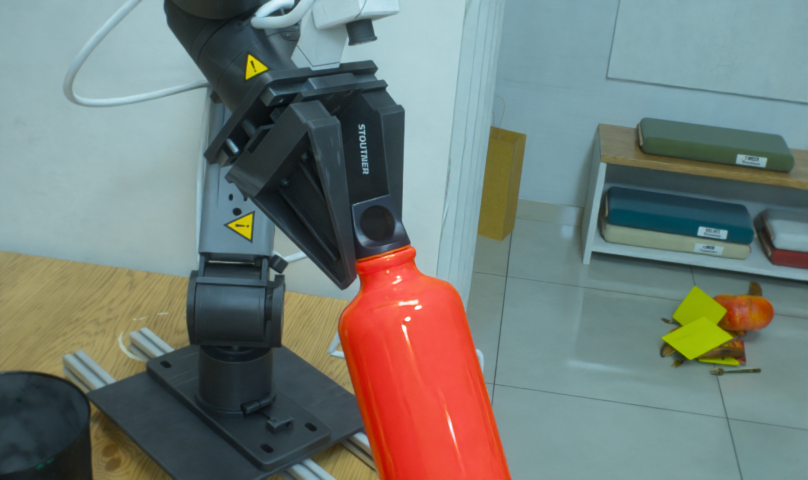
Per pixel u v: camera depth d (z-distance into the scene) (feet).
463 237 6.978
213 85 2.005
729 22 10.608
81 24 3.567
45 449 2.197
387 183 2.000
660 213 10.769
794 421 8.606
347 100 1.993
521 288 10.254
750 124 11.069
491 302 9.934
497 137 11.194
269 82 1.820
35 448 2.198
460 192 5.787
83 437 1.976
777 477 7.893
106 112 3.690
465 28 4.418
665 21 10.675
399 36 3.462
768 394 8.944
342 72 1.988
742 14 10.562
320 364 3.422
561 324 9.685
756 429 8.445
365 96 1.998
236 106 1.964
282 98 1.860
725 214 10.920
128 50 3.587
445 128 3.576
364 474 2.936
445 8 3.407
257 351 2.912
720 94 10.973
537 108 11.254
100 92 3.662
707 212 10.921
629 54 10.854
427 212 3.711
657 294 10.429
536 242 11.253
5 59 3.650
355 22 1.865
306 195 1.940
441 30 3.438
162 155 3.735
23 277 3.741
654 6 10.626
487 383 8.662
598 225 11.288
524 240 11.268
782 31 10.587
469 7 4.285
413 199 3.697
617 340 9.521
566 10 10.793
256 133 1.869
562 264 10.829
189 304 2.734
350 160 2.040
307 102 1.863
